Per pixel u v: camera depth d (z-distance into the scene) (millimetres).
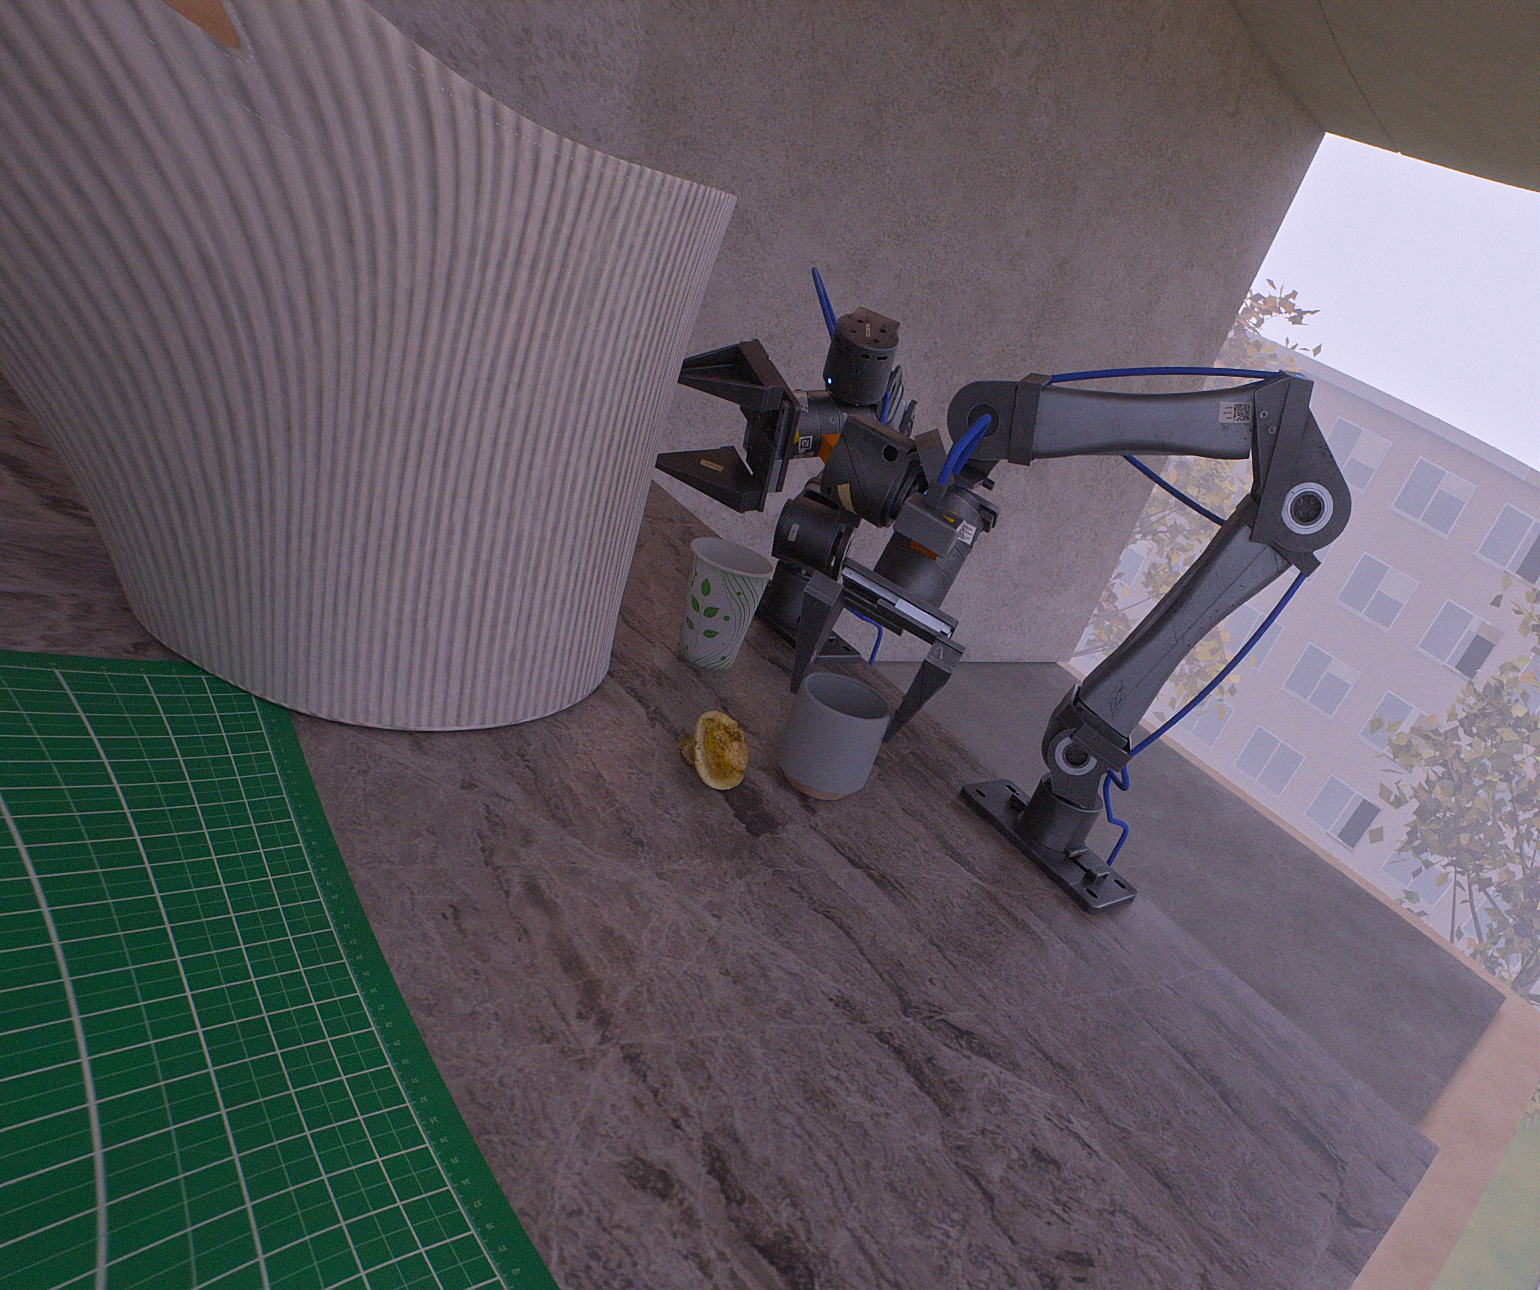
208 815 476
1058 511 3609
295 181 429
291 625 547
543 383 538
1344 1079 745
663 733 764
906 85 2094
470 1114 417
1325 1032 2508
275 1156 349
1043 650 4141
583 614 689
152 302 458
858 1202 470
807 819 744
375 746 599
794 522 967
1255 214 3289
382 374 479
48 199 447
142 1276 311
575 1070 465
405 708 611
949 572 735
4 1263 313
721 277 2144
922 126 2209
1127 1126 597
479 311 483
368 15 409
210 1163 339
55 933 397
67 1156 334
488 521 569
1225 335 3645
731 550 894
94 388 489
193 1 625
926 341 2691
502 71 975
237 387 472
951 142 2298
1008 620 3818
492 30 960
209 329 459
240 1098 362
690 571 851
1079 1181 542
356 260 445
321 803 532
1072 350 3123
